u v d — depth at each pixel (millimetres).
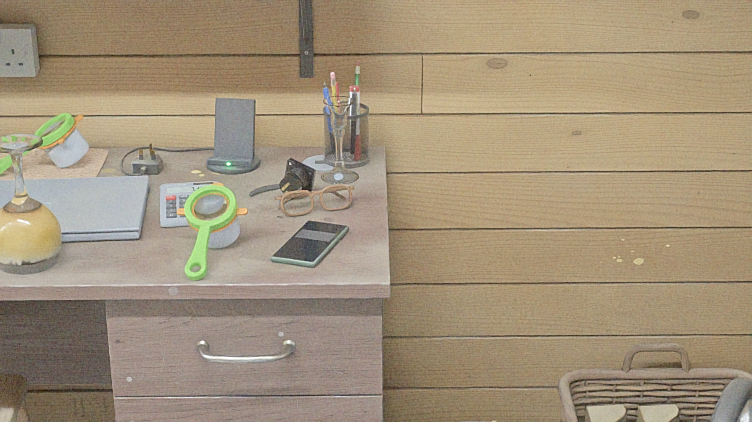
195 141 2525
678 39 2458
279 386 2082
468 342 2690
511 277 2637
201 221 2055
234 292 1998
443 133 2523
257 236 2150
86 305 2472
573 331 2683
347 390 2085
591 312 2667
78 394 2728
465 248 2612
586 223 2594
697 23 2447
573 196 2573
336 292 1999
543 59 2470
